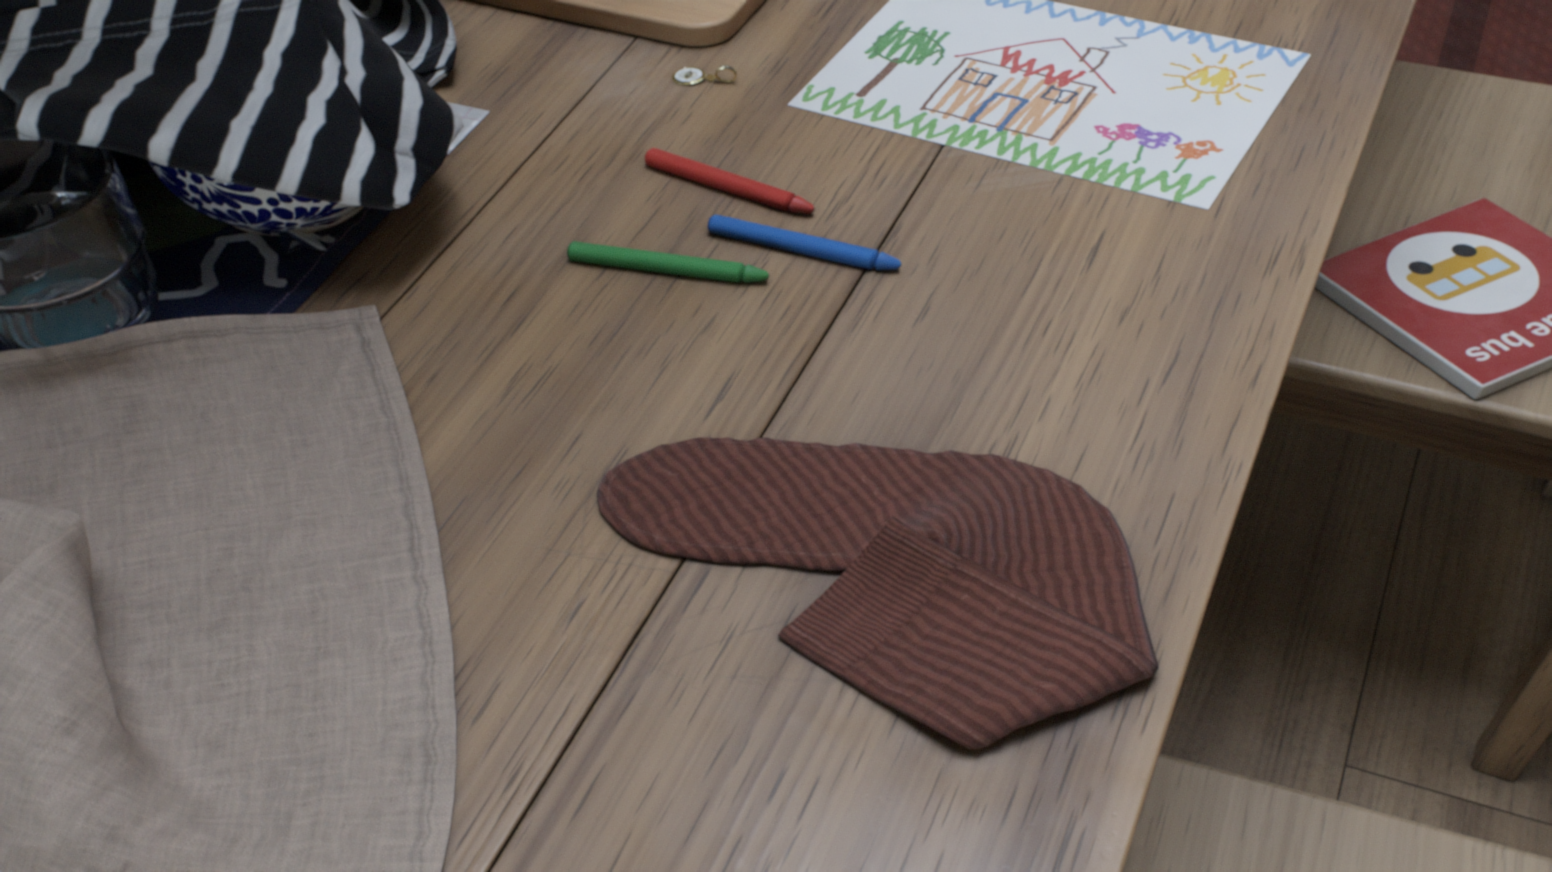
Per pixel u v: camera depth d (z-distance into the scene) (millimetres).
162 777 539
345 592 600
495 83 837
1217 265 718
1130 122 795
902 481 625
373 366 686
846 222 748
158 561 613
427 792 538
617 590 598
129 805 515
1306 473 1588
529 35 868
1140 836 828
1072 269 720
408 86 696
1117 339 687
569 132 805
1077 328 692
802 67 839
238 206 711
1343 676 1419
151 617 594
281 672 575
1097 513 612
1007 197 758
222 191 705
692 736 552
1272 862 817
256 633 588
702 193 767
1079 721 552
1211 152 776
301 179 664
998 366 677
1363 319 1092
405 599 596
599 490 629
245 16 692
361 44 706
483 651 580
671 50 854
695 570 603
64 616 541
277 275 731
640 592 597
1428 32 2106
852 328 697
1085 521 609
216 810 533
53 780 508
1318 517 1548
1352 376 1063
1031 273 719
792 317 703
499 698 566
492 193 772
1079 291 709
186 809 529
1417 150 1226
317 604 596
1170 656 570
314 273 731
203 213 731
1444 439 1092
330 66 689
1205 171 766
